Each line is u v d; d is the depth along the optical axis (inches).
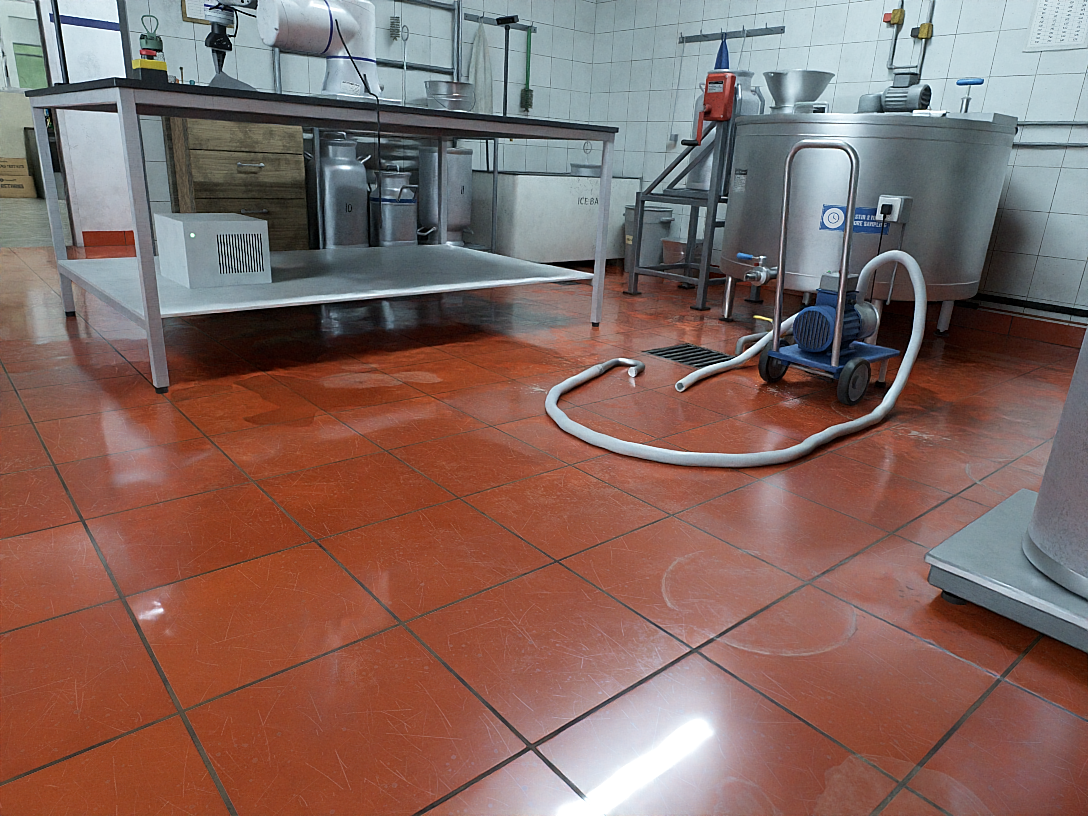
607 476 69.86
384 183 171.03
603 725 38.97
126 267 113.43
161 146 149.94
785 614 49.62
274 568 51.74
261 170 146.90
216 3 102.59
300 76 163.61
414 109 96.92
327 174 158.44
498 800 34.09
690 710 40.39
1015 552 52.33
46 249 186.19
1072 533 47.21
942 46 144.78
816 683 43.07
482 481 67.33
